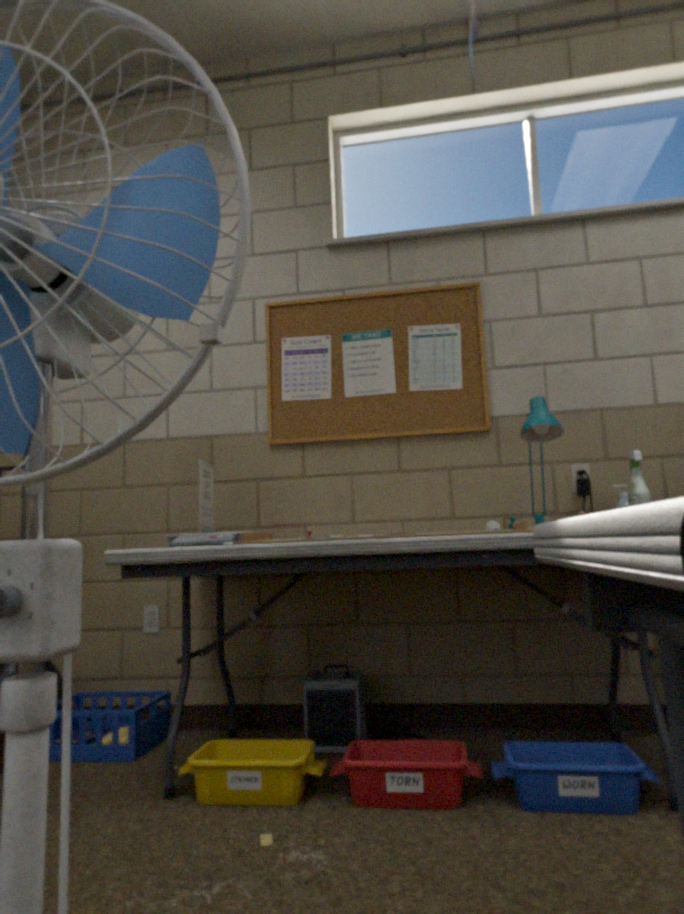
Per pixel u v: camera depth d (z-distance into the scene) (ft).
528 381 8.410
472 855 4.842
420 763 5.677
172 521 8.919
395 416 8.578
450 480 8.401
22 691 1.704
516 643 8.004
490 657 8.034
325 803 5.908
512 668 7.978
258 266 9.221
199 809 5.903
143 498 9.029
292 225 9.219
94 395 9.353
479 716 7.951
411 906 4.206
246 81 9.640
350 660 8.291
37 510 1.806
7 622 1.699
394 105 9.214
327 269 9.048
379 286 8.902
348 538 6.032
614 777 5.467
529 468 8.260
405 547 5.874
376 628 8.293
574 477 8.138
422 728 8.032
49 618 1.701
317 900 4.320
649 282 8.333
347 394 8.717
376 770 5.767
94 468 9.202
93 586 8.968
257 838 5.264
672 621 1.805
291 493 8.704
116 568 8.951
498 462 8.335
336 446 8.693
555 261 8.563
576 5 8.983
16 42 9.298
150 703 7.787
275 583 8.576
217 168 9.528
